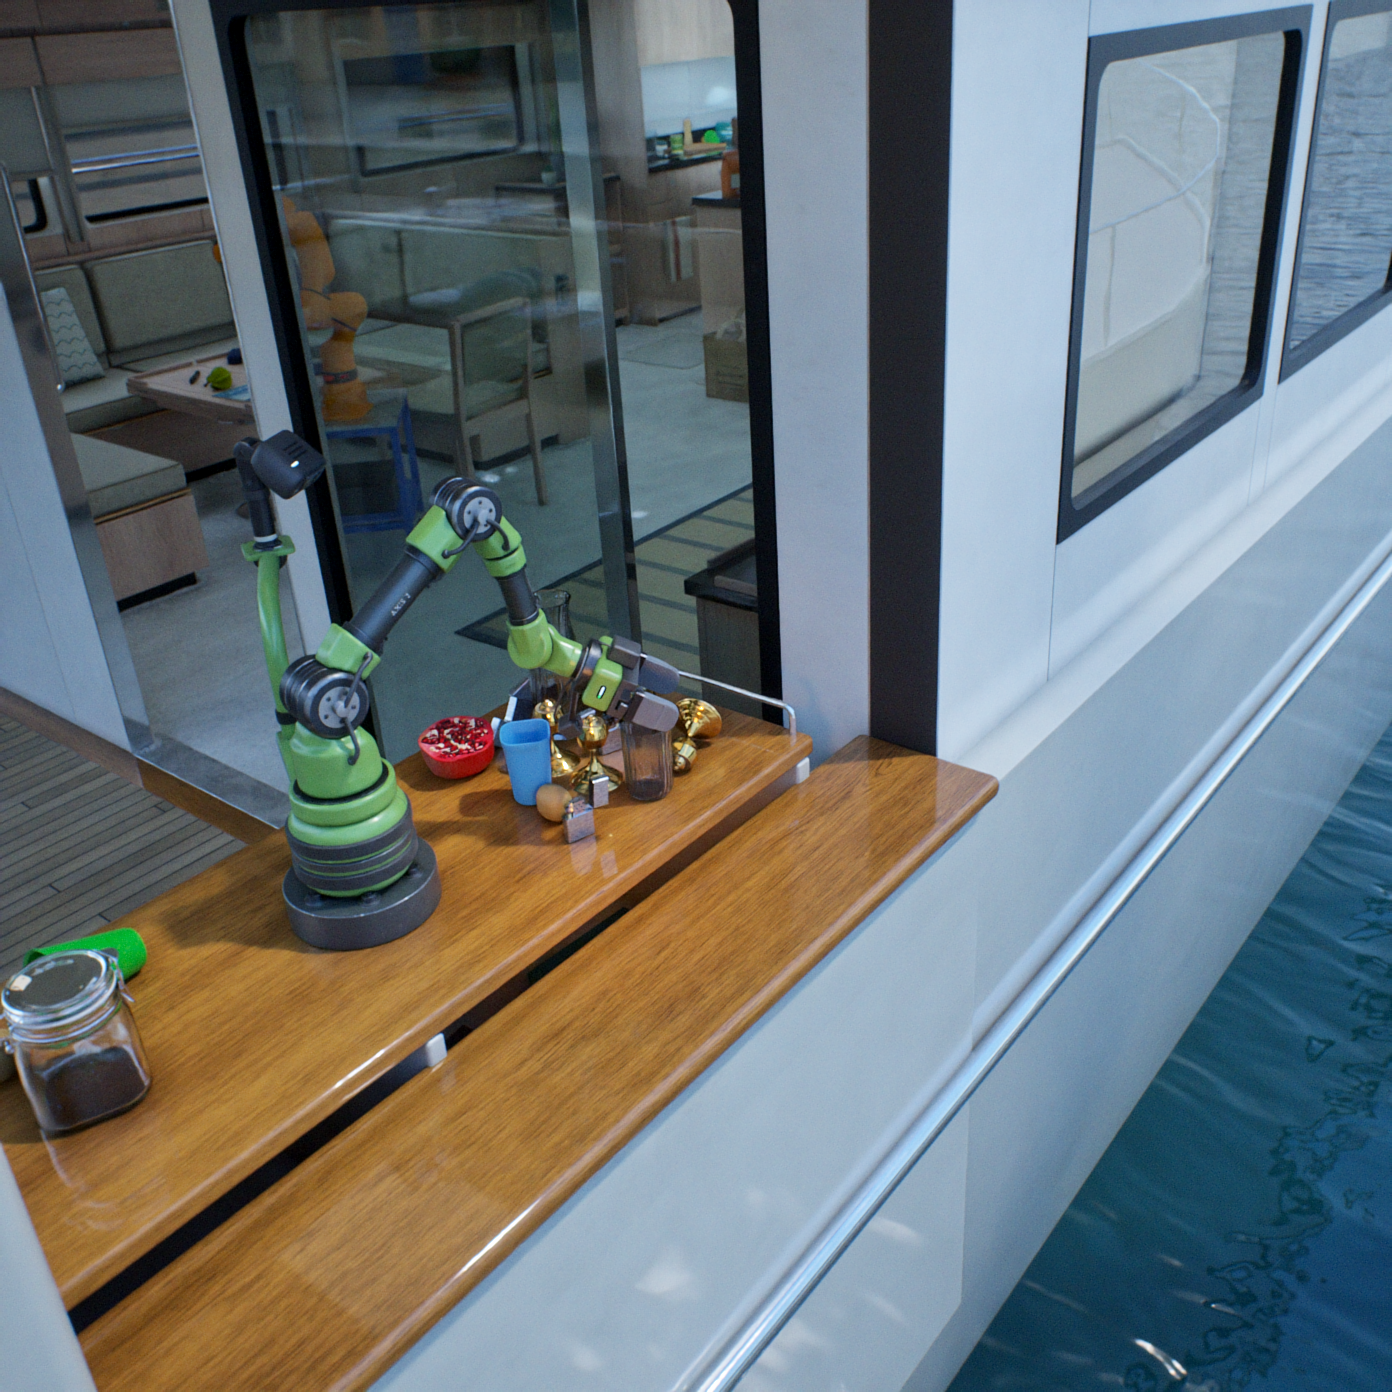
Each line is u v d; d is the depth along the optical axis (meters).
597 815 1.763
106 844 3.359
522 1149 1.340
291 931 1.576
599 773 1.822
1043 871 2.223
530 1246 1.324
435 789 1.842
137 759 3.735
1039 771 2.093
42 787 3.625
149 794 3.564
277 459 1.682
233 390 5.175
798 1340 1.890
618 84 7.616
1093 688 2.212
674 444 6.044
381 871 1.529
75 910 3.116
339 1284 1.209
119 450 4.835
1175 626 2.450
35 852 3.343
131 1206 1.224
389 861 1.538
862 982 1.777
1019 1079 2.398
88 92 5.796
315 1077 1.359
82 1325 1.587
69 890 3.189
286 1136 1.308
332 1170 1.328
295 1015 1.444
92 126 5.819
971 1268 2.589
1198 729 2.741
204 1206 1.248
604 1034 1.481
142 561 4.624
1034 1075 2.461
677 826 1.730
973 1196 2.360
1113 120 2.235
